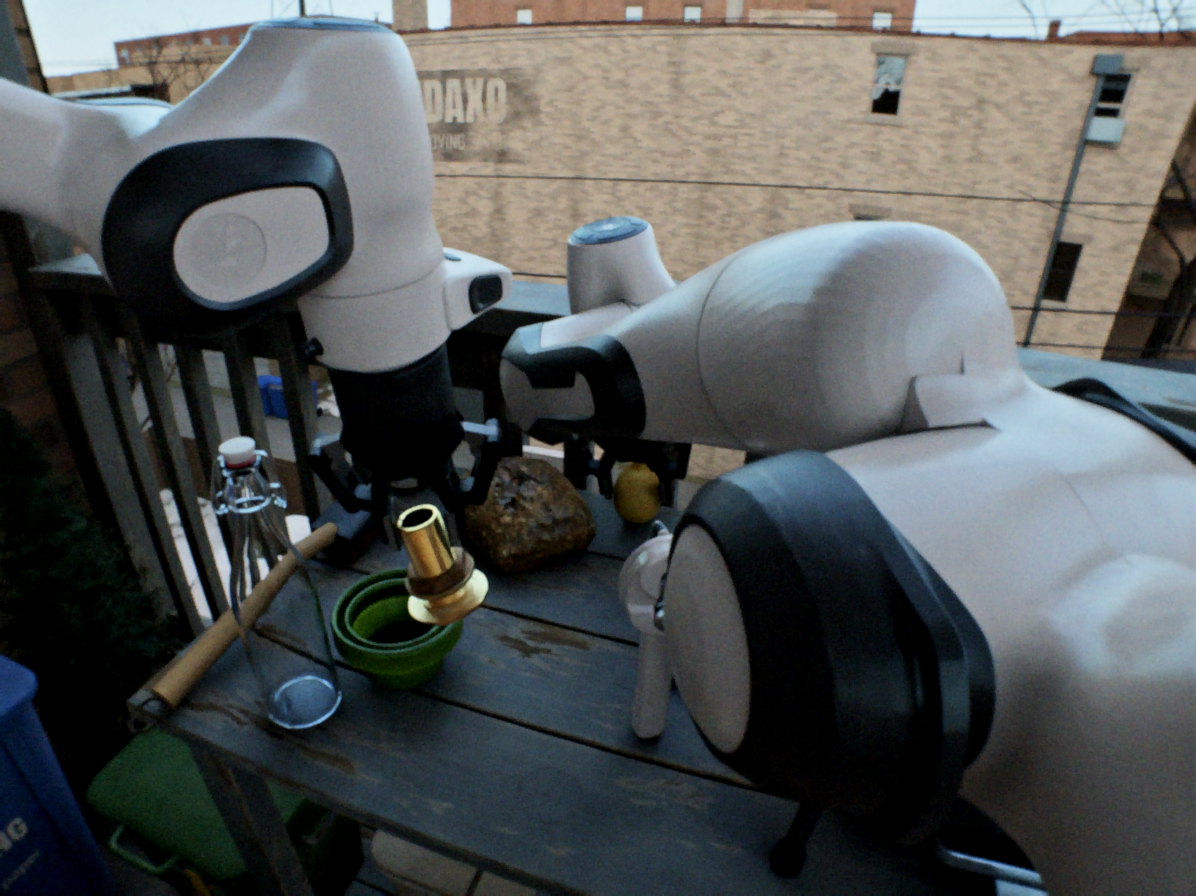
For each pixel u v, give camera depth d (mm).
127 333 1226
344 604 635
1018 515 168
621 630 688
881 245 225
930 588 149
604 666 644
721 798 517
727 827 494
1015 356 232
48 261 1197
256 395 1155
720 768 541
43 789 922
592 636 681
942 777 141
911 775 150
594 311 554
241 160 266
